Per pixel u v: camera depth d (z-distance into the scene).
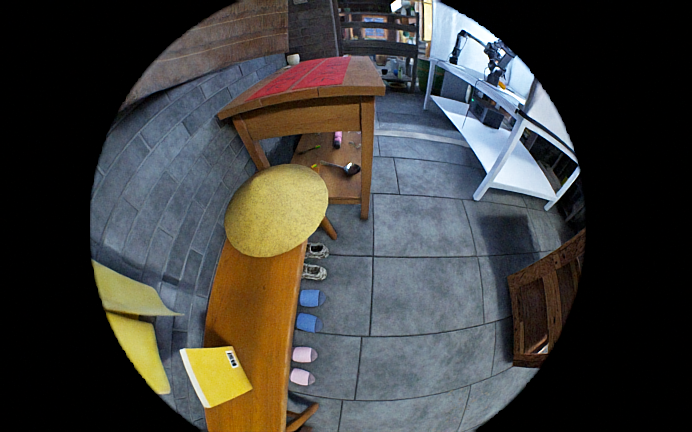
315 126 0.545
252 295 0.443
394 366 0.629
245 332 0.388
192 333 0.385
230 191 0.652
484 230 0.918
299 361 0.651
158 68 0.132
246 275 0.475
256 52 0.421
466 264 0.833
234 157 0.641
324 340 0.732
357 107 0.469
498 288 0.720
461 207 1.022
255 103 0.424
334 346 0.713
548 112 0.257
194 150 0.419
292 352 0.695
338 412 0.516
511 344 0.515
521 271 0.576
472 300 0.726
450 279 0.808
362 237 0.988
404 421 0.437
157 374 0.111
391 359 0.651
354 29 3.977
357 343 0.712
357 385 0.598
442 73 1.696
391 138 1.445
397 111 1.751
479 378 0.475
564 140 0.293
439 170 1.206
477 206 1.014
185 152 0.383
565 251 0.276
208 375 0.210
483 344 0.582
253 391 0.294
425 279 0.831
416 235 0.960
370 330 0.741
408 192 1.119
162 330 0.267
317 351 0.704
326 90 0.394
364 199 0.874
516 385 0.321
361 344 0.711
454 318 0.700
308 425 0.469
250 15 0.244
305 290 0.828
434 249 0.905
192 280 0.440
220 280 0.471
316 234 1.024
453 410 0.404
